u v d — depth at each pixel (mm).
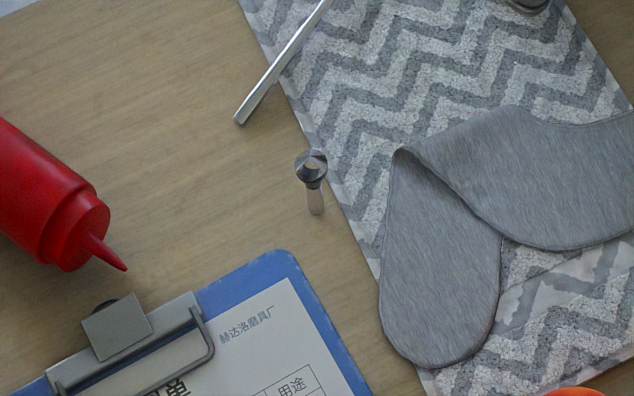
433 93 1022
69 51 1056
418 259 970
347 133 1012
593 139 998
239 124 1018
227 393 942
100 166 1017
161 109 1033
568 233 971
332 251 983
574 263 965
